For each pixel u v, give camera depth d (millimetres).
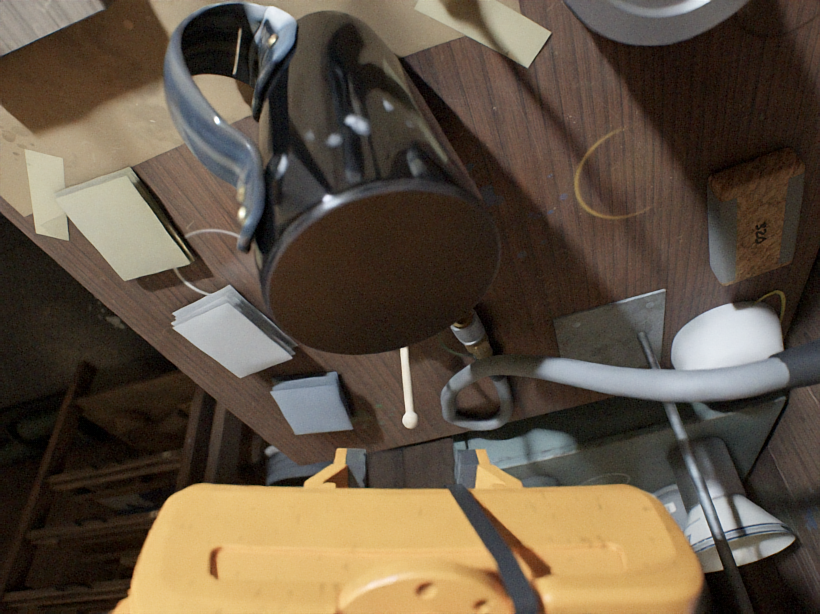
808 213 392
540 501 202
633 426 608
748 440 639
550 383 561
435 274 213
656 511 190
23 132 296
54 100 283
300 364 503
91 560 1601
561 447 620
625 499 202
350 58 217
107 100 287
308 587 157
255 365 467
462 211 186
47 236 360
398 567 150
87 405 1774
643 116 321
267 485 1461
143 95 287
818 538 573
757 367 205
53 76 272
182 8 253
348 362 506
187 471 1384
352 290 208
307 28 237
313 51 222
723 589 1060
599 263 424
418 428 617
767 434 631
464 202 182
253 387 529
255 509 193
